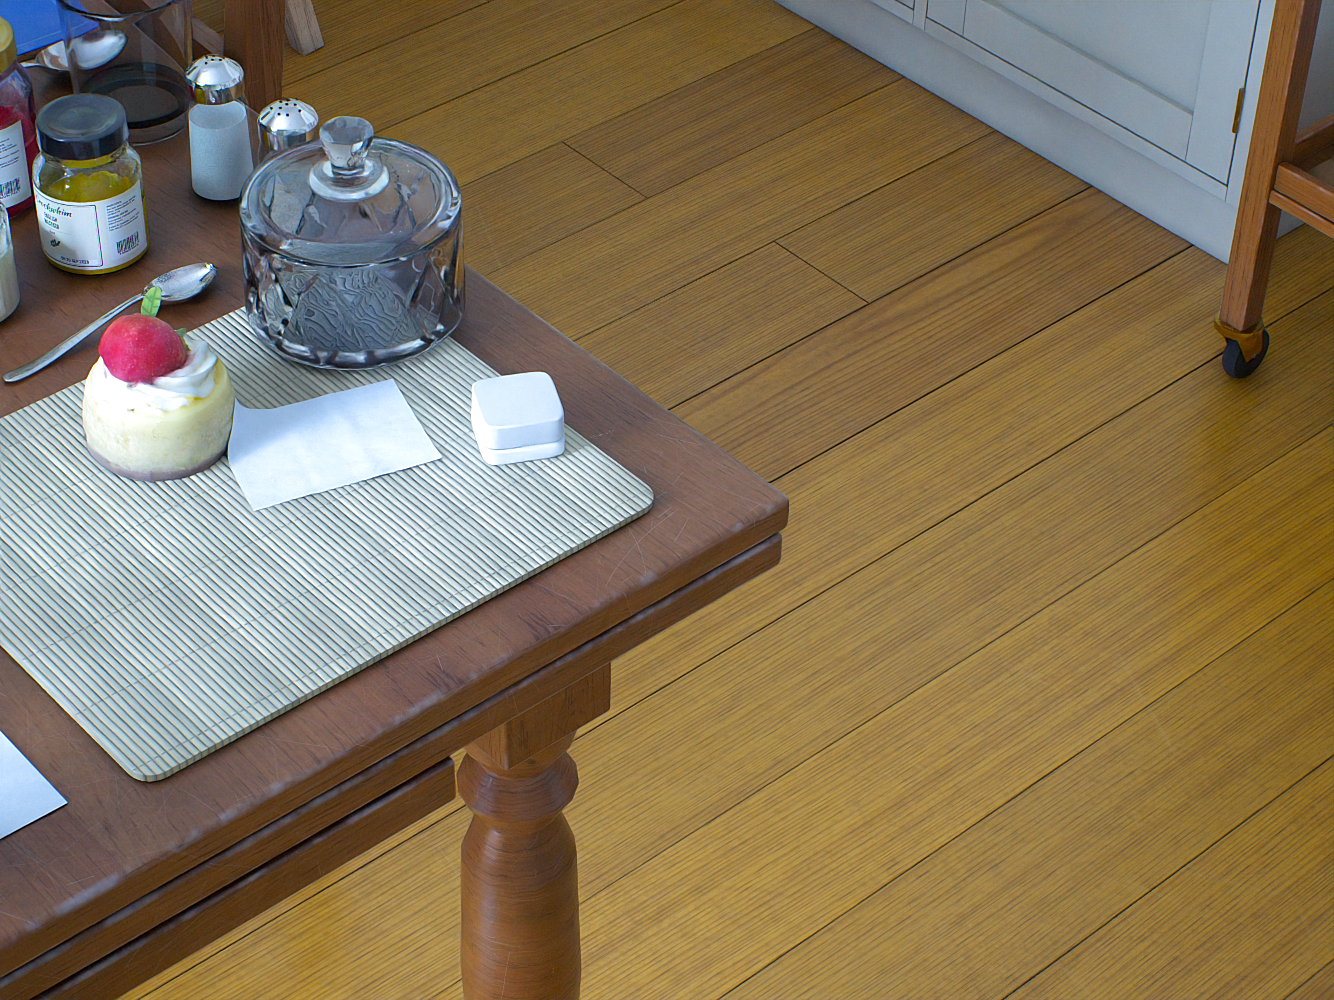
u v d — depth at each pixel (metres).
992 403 2.716
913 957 2.180
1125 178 2.963
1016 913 2.217
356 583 1.369
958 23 3.042
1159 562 2.543
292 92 3.113
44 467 1.431
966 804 2.307
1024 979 2.165
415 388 1.488
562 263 2.876
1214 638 2.467
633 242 2.908
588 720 1.541
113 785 1.268
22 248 1.586
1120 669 2.434
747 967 2.168
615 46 3.204
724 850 2.261
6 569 1.371
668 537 1.409
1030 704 2.398
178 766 1.273
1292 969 2.179
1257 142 2.562
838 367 2.753
